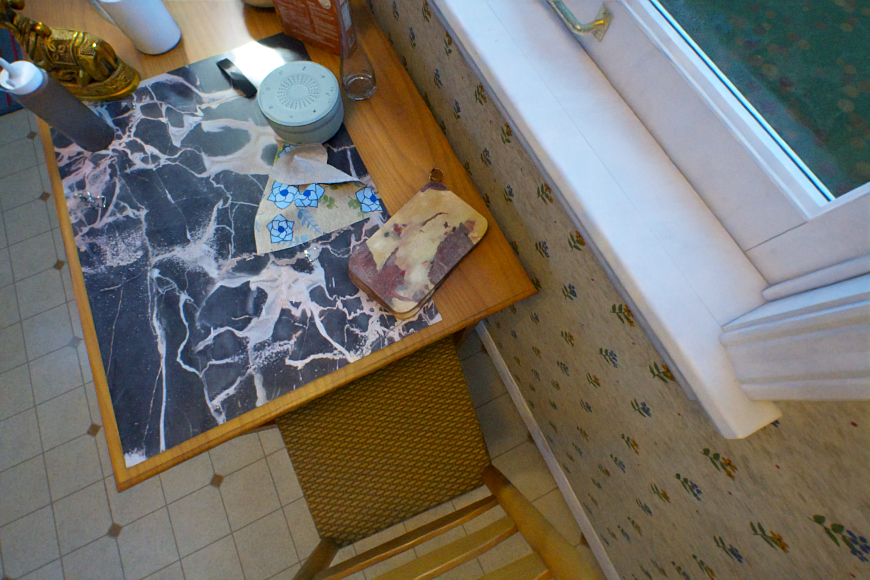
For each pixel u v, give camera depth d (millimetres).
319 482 726
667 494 549
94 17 691
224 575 1064
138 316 525
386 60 659
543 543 360
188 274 543
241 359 508
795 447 311
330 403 769
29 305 1295
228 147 606
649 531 669
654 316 338
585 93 405
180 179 589
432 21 598
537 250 601
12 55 1609
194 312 527
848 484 282
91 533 1095
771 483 353
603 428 662
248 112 626
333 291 535
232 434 483
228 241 558
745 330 299
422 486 724
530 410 1099
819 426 284
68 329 1270
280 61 658
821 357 248
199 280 541
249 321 523
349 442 747
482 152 635
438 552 465
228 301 531
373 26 683
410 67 787
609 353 529
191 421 485
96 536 1092
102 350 512
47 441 1168
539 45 425
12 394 1209
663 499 567
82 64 579
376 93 639
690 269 346
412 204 555
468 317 525
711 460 421
